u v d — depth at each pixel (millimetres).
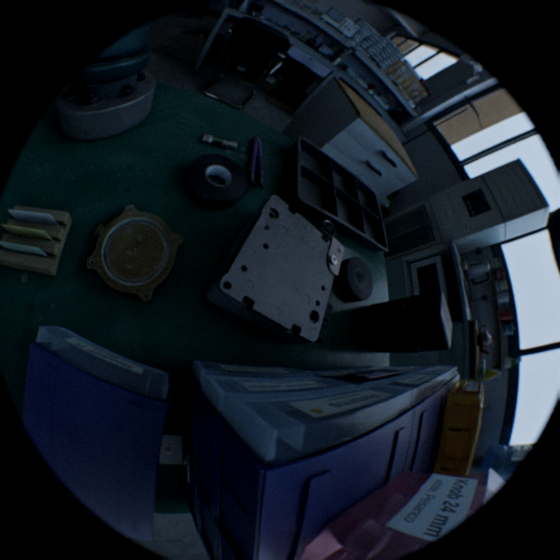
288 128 1319
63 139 105
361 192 446
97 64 55
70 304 114
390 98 1656
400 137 1759
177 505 109
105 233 132
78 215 126
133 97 128
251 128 289
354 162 1079
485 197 912
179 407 153
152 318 160
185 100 222
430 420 119
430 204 1361
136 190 168
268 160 291
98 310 131
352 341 307
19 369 62
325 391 122
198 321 186
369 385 132
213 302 189
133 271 144
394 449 80
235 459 55
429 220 1360
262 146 292
